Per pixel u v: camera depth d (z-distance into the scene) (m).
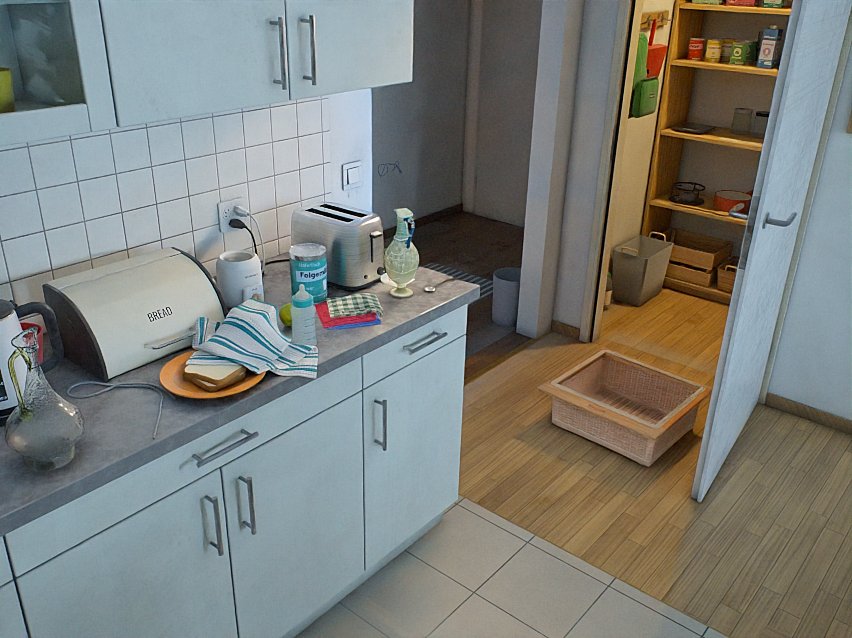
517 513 2.774
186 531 1.724
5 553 1.403
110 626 1.637
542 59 3.490
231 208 2.267
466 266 4.903
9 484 1.412
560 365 3.765
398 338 2.119
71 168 1.881
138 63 1.571
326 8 1.896
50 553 1.474
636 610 2.381
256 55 1.780
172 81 1.639
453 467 2.554
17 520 1.357
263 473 1.861
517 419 3.326
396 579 2.472
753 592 2.461
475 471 2.989
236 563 1.880
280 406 1.839
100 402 1.666
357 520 2.219
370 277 2.247
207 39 1.673
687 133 4.311
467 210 5.898
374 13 2.021
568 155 3.720
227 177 2.236
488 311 4.304
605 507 2.815
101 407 1.648
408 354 2.177
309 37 1.882
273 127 2.311
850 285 3.108
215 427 1.647
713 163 4.608
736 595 2.447
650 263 4.298
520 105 5.287
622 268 4.365
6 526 1.344
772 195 2.446
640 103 3.664
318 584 2.164
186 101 1.677
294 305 1.864
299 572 2.081
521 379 3.634
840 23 2.681
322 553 2.136
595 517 2.764
